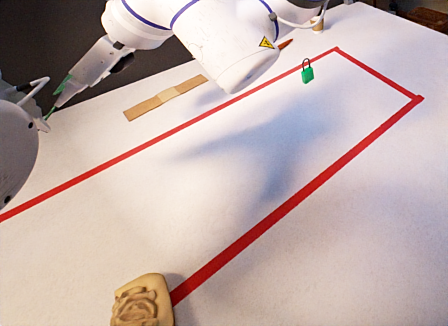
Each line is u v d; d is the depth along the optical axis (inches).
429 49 43.23
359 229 20.48
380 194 22.86
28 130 9.19
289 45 45.26
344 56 41.95
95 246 19.46
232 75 15.28
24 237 19.87
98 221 21.03
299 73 38.32
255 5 17.87
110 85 35.24
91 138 28.45
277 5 18.90
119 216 21.39
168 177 24.46
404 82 36.08
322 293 17.12
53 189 23.34
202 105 32.86
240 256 18.98
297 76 37.72
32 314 15.98
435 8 100.05
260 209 21.90
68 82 16.66
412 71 38.19
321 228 20.58
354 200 22.45
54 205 22.10
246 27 16.51
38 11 29.09
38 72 30.20
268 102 33.18
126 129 29.56
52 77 31.12
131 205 22.19
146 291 16.35
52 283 17.42
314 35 48.17
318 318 16.06
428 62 40.05
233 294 17.09
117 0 16.21
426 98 33.25
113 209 21.88
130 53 18.65
